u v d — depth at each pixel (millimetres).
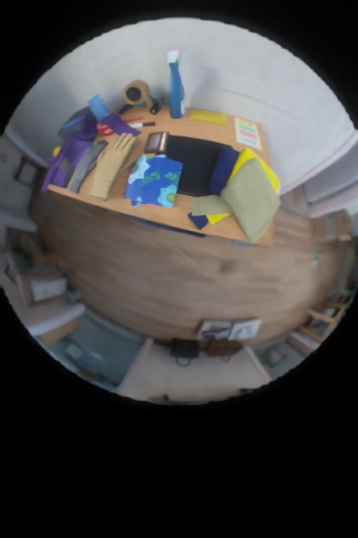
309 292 691
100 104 292
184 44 103
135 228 1040
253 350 569
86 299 854
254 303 794
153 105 349
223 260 935
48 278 623
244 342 648
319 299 585
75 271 941
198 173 295
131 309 843
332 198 554
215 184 260
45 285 507
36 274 414
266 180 249
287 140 358
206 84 268
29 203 1239
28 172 1043
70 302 685
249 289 843
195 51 131
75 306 708
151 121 369
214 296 856
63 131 314
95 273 939
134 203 285
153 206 282
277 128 332
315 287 686
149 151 316
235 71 176
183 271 931
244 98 276
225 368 337
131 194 273
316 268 767
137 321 804
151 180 277
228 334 689
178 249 979
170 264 951
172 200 270
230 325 696
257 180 246
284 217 985
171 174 282
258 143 321
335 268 650
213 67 187
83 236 1042
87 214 1102
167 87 307
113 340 703
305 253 854
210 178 290
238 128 341
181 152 315
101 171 269
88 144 360
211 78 236
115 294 884
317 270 754
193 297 865
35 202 1264
